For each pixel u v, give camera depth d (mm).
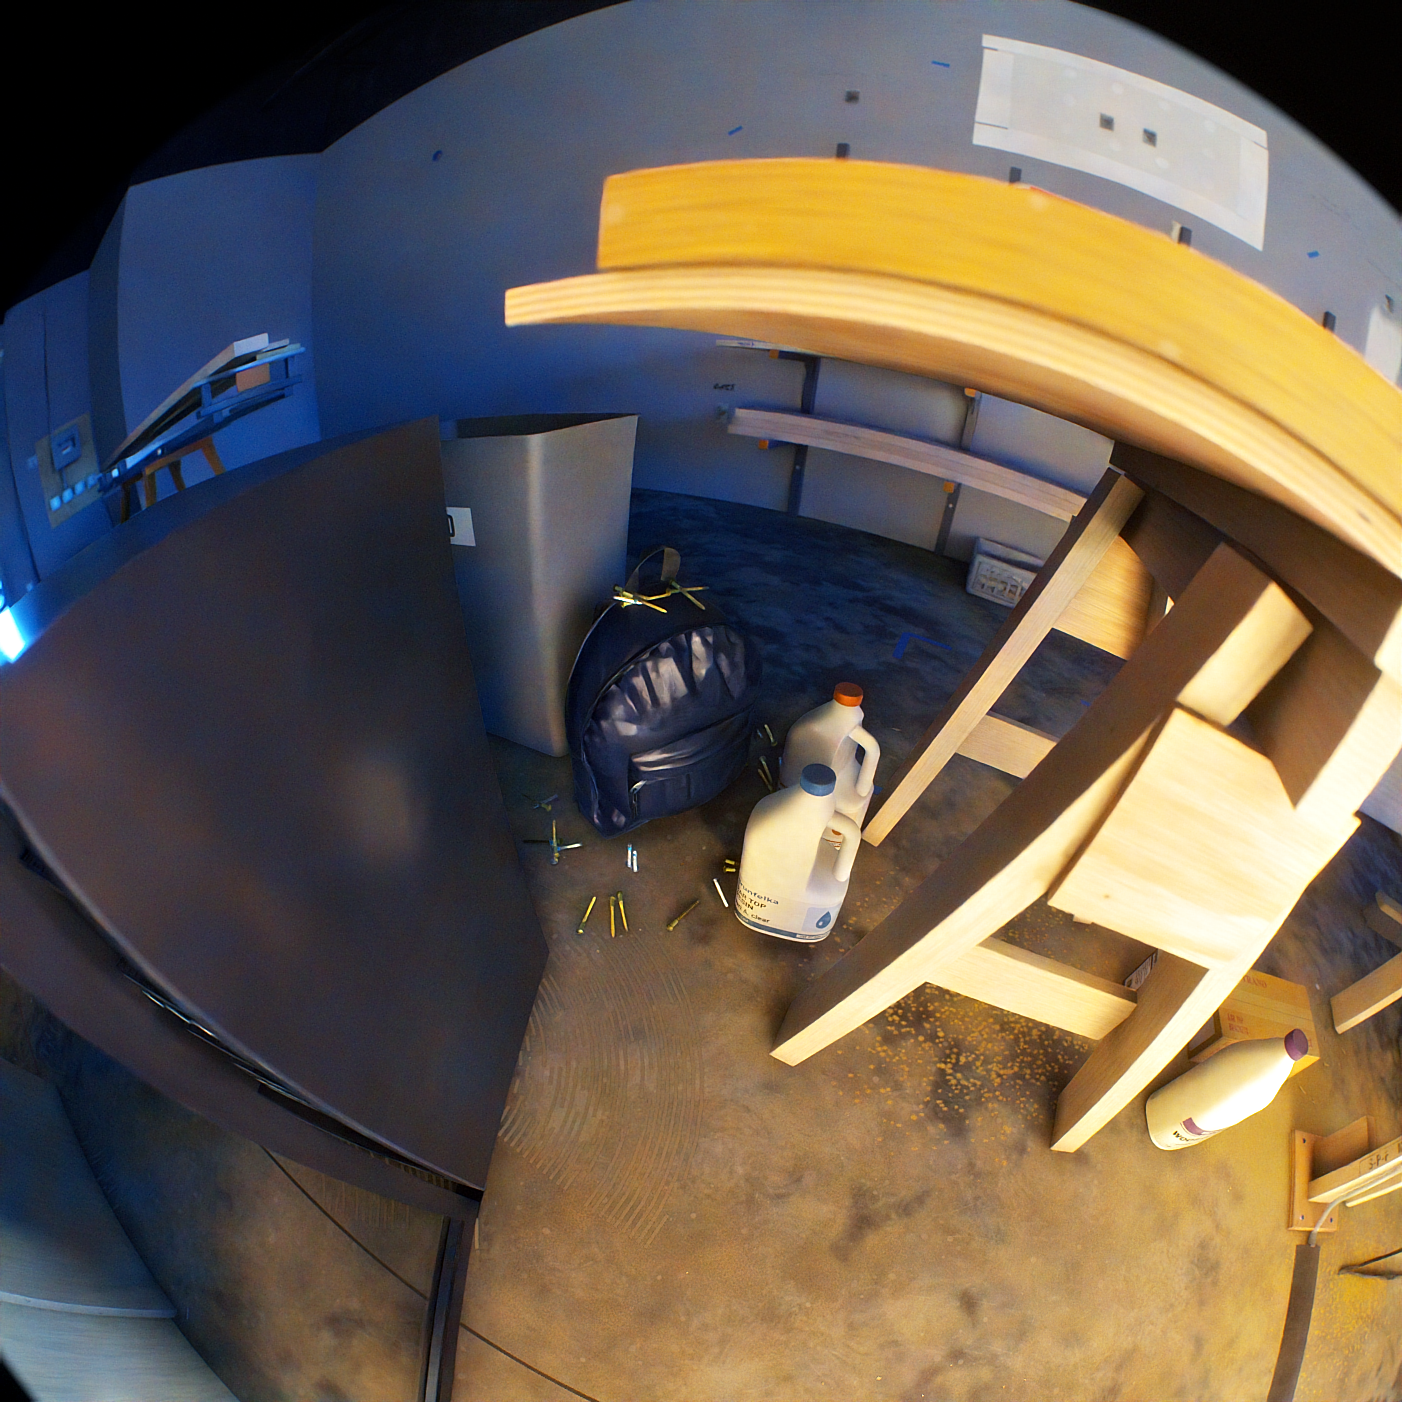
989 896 395
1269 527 190
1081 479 1752
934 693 1398
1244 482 175
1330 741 161
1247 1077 501
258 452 2510
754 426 1828
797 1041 670
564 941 827
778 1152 646
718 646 802
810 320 160
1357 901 1053
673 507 2355
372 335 2213
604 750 808
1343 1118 604
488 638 932
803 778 691
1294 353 61
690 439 2327
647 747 816
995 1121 681
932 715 1326
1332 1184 455
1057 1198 597
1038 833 346
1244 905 282
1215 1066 554
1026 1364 431
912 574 2012
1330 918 993
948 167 946
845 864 780
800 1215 590
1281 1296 395
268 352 675
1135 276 75
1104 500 491
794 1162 638
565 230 1576
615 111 957
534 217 1520
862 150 992
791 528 2248
